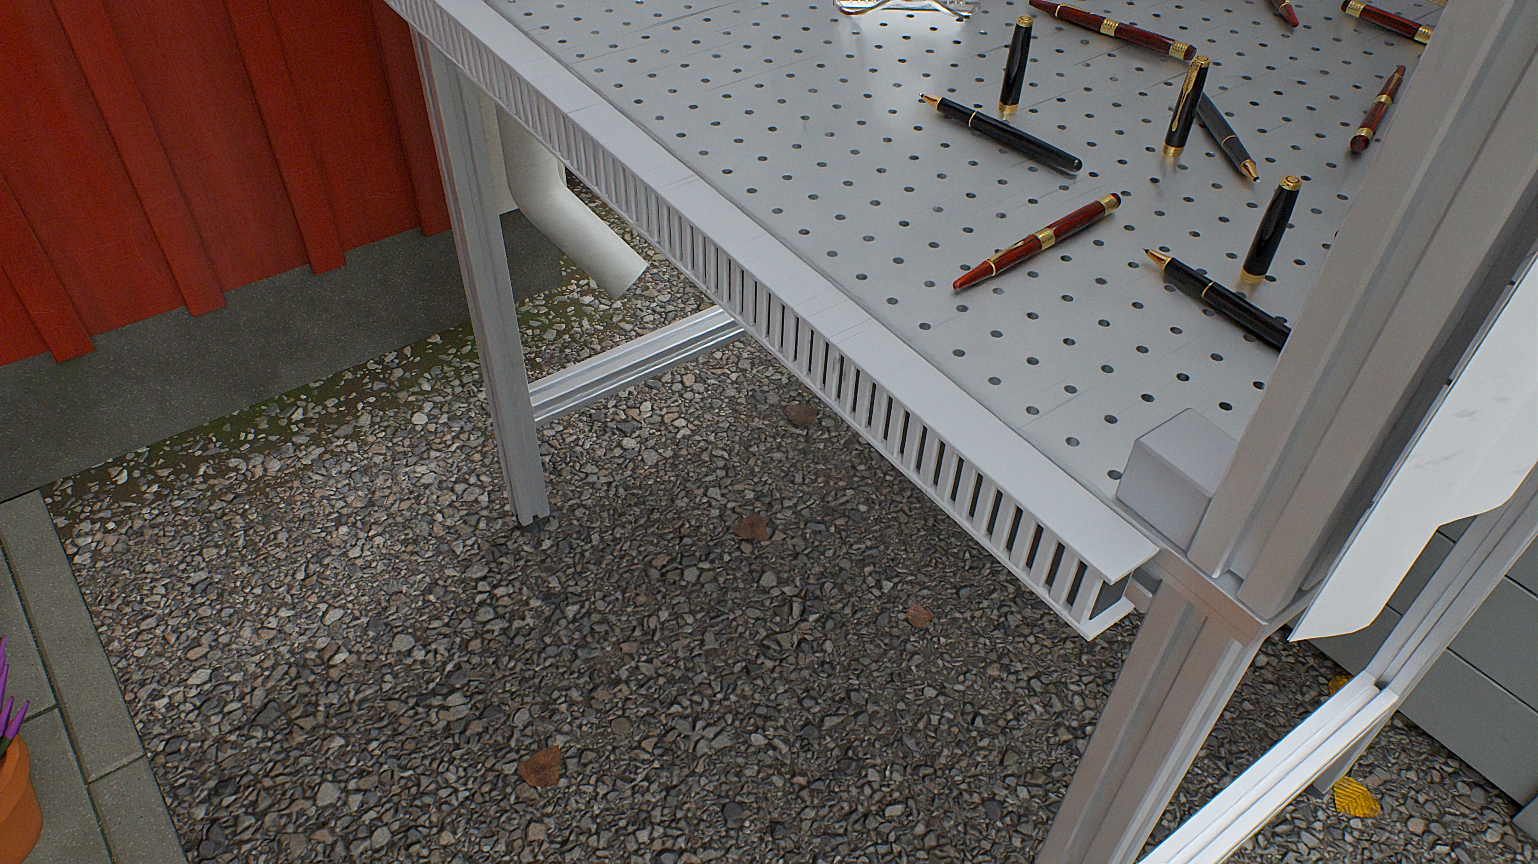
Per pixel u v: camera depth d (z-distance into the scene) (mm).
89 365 1458
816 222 625
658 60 758
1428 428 349
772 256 606
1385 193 329
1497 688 1193
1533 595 1118
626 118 707
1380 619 1276
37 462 1493
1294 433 395
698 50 770
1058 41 798
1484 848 1215
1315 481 390
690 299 1855
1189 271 586
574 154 729
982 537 520
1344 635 1327
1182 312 577
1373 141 709
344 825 1190
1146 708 552
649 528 1496
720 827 1200
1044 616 1414
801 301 578
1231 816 1004
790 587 1433
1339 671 1370
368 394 1665
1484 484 465
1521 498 920
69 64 1244
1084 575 469
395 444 1593
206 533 1467
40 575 1412
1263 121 723
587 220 1630
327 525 1482
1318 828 1224
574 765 1246
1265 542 421
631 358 1410
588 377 1382
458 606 1395
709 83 737
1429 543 1185
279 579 1417
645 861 1171
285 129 1416
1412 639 1062
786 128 699
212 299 1490
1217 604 453
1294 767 1032
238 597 1395
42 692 1295
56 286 1360
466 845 1178
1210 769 1269
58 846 1167
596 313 1821
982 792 1239
